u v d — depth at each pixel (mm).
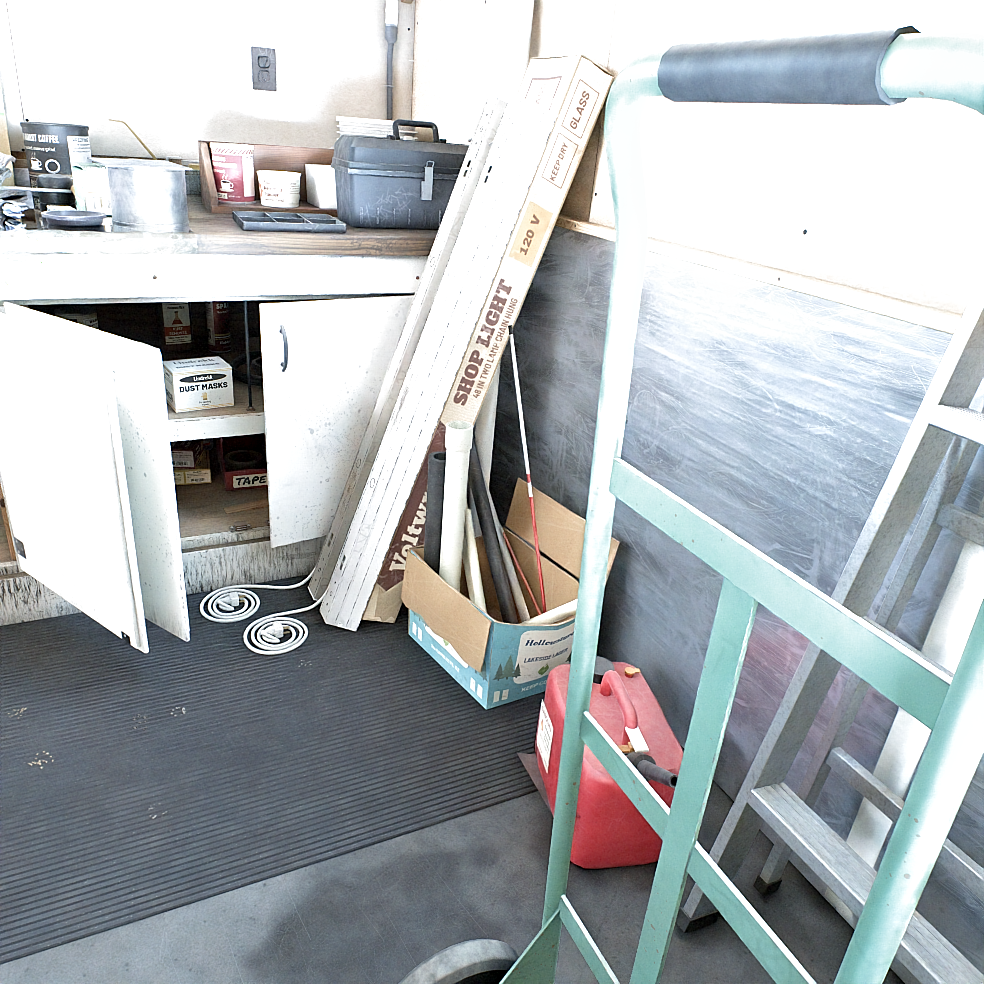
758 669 1361
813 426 1190
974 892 960
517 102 1543
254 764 1456
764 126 1240
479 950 960
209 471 2198
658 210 1496
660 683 1627
